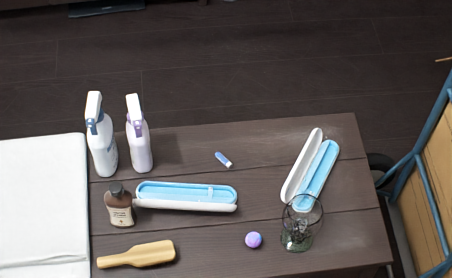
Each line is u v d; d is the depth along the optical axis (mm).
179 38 2343
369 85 2252
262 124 1590
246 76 2253
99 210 1442
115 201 1316
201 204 1392
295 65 2290
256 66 2280
